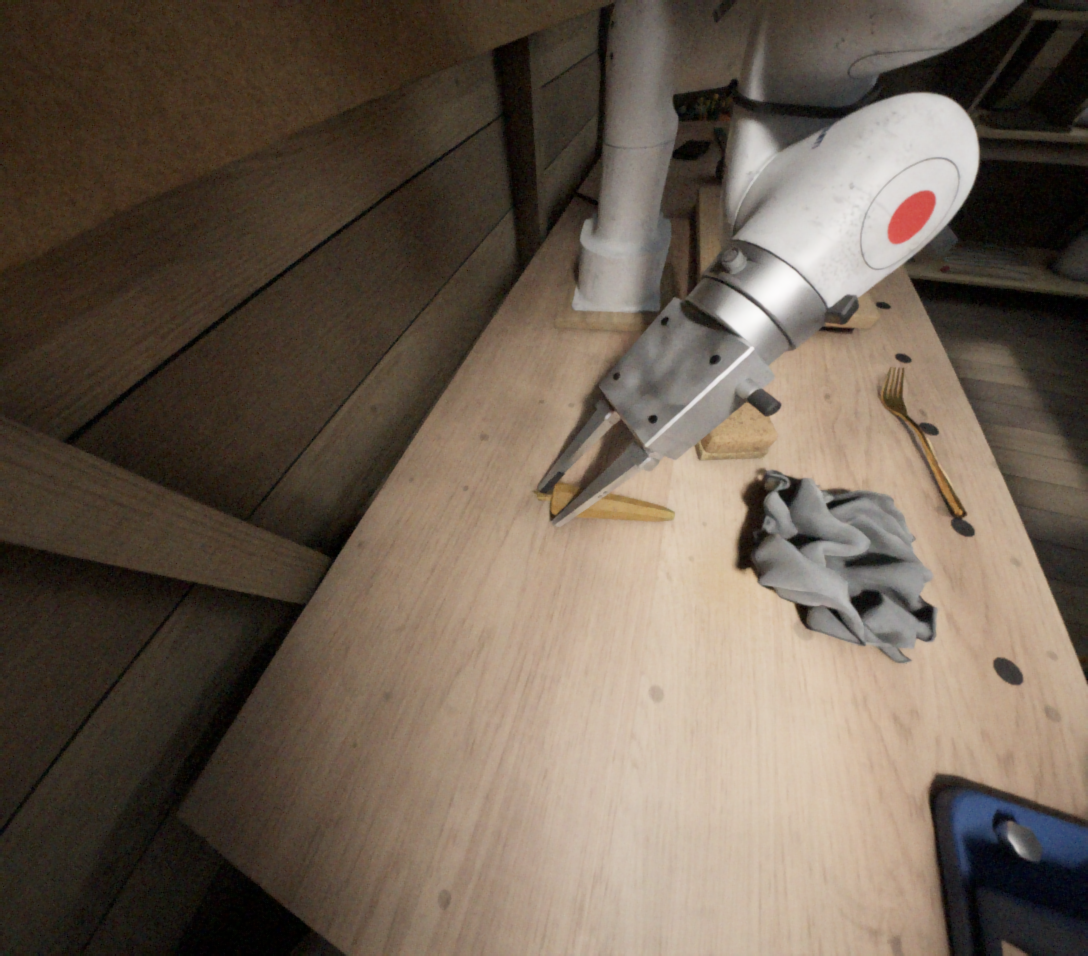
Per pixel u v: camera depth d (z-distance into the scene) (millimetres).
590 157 954
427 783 217
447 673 252
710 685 232
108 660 205
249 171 214
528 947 174
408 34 229
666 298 463
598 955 170
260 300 241
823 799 194
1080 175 1482
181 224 189
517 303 518
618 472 243
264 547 245
